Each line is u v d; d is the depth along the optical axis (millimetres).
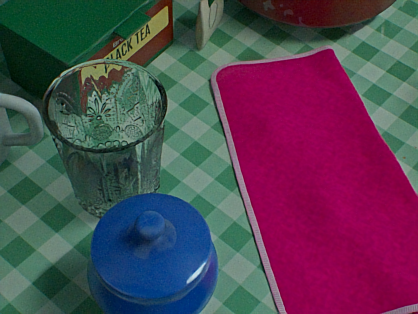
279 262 527
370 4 645
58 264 523
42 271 519
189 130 603
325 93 628
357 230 537
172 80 637
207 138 598
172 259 444
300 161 580
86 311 502
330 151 588
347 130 601
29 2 582
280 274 521
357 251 529
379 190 565
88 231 540
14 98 525
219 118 612
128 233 453
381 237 535
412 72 650
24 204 554
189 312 459
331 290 515
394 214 552
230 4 700
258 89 622
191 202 559
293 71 643
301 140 590
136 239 450
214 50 661
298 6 636
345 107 615
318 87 632
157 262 442
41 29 564
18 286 512
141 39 612
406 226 544
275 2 641
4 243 533
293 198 560
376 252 528
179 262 444
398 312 499
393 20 691
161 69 645
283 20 652
